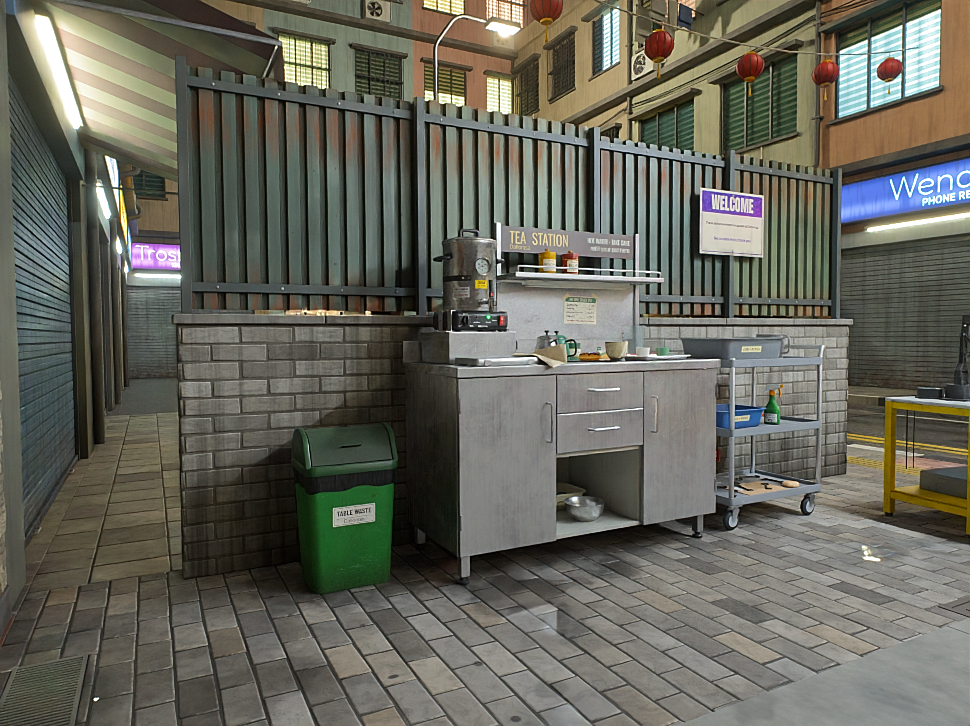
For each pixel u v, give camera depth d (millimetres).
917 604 2408
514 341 2927
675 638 2160
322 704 1781
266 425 2830
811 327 4429
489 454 2603
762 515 3608
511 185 3463
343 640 2157
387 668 1973
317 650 2088
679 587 2591
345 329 2974
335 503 2535
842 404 4604
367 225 3116
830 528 3353
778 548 3052
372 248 3131
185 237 2709
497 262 3033
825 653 2046
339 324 2963
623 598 2484
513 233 3274
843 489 4192
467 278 2843
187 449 2688
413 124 3203
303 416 2900
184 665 2002
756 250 4232
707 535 3255
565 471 3474
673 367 3009
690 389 3080
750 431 3328
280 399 2853
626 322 3623
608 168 3748
